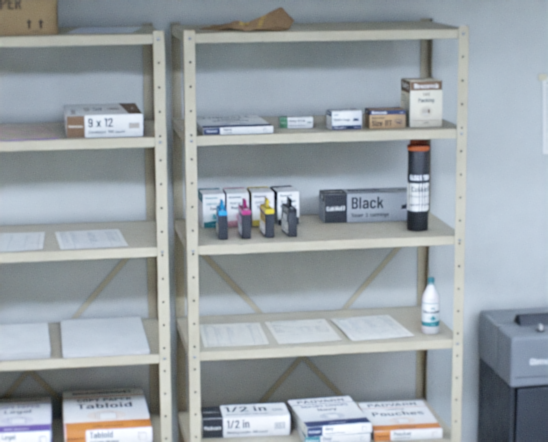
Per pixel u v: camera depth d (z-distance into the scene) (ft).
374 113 15.272
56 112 16.067
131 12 15.995
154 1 16.011
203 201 15.882
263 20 15.111
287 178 16.607
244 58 16.280
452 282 17.143
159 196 14.875
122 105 15.590
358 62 16.488
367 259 16.930
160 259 14.997
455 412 15.812
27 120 16.034
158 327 16.229
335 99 16.525
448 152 16.845
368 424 15.824
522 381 16.081
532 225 17.168
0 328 15.977
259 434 16.045
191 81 14.711
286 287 16.841
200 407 16.327
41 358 15.059
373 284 16.997
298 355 15.425
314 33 14.823
